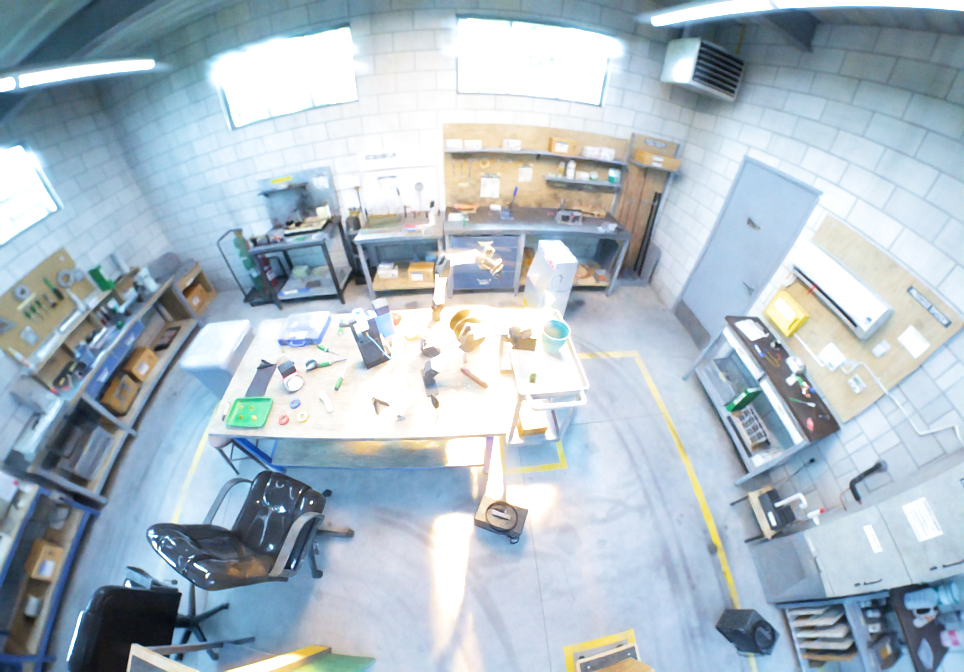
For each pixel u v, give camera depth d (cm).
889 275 88.8
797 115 124.4
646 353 292.6
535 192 312.7
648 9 156.5
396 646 125.3
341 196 294.0
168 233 270.5
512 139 261.0
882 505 68.1
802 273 149.7
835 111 94.2
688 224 290.0
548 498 193.6
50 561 74.9
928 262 64.5
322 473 197.6
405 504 187.7
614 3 156.9
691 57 146.1
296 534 111.8
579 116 248.0
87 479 135.2
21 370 95.7
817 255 130.3
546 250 265.3
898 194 73.2
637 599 143.2
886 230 87.0
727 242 238.0
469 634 133.2
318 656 104.2
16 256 83.9
